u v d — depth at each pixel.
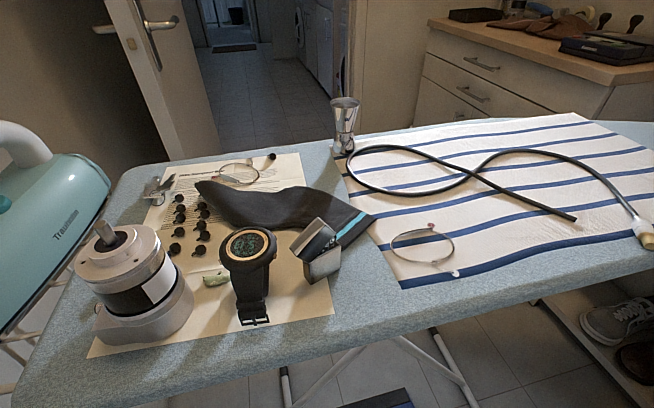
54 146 0.666
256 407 0.973
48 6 0.732
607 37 0.805
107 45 1.009
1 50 0.568
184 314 0.264
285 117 2.732
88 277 0.203
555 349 1.092
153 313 0.235
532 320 1.179
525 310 1.213
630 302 1.013
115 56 1.055
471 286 0.290
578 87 0.800
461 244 0.330
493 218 0.361
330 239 0.271
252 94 3.214
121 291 0.213
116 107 0.995
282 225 0.352
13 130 0.339
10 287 0.286
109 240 0.211
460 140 0.513
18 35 0.618
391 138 0.524
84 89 0.824
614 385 0.998
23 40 0.629
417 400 0.977
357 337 0.260
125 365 0.241
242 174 0.449
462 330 1.155
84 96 0.818
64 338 0.259
